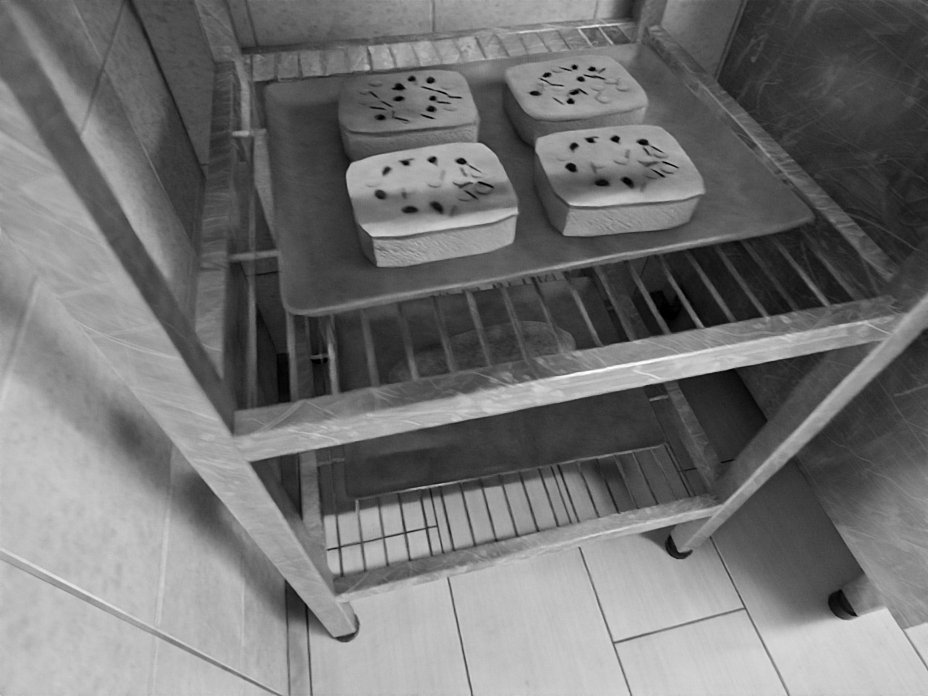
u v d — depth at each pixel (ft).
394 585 2.046
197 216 2.233
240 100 1.971
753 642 2.522
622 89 1.684
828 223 1.524
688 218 1.466
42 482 0.984
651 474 3.008
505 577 2.670
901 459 1.981
